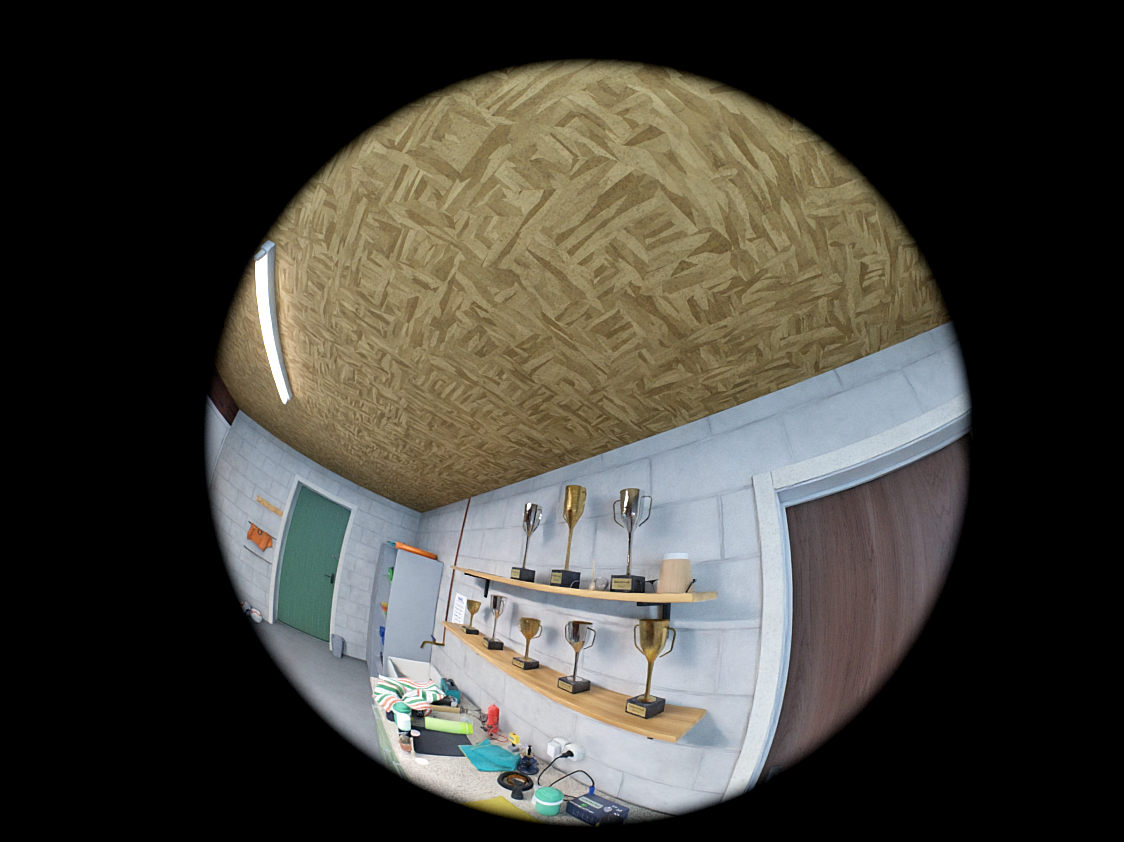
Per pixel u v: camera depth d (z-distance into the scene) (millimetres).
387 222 364
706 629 591
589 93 164
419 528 3102
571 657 821
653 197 358
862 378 524
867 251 266
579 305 607
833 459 534
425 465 1635
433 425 1164
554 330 680
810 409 646
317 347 691
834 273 367
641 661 656
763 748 243
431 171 282
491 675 1026
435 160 261
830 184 186
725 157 244
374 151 177
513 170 316
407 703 605
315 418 1233
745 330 594
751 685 408
